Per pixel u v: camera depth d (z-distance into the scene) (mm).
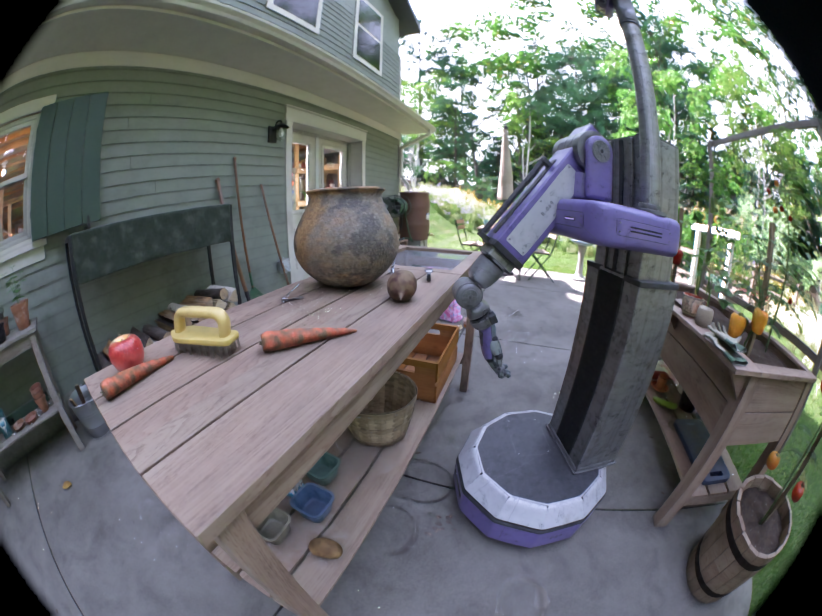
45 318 840
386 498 802
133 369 337
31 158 476
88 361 1180
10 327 551
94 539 447
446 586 667
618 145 595
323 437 380
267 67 1905
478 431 1104
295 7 1957
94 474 756
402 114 3837
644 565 533
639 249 476
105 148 1027
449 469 1186
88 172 894
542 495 754
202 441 265
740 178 7043
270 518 676
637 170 545
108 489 726
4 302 494
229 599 517
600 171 536
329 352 483
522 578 656
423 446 1329
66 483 591
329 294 786
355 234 694
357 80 2555
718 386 591
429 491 1073
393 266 1002
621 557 611
